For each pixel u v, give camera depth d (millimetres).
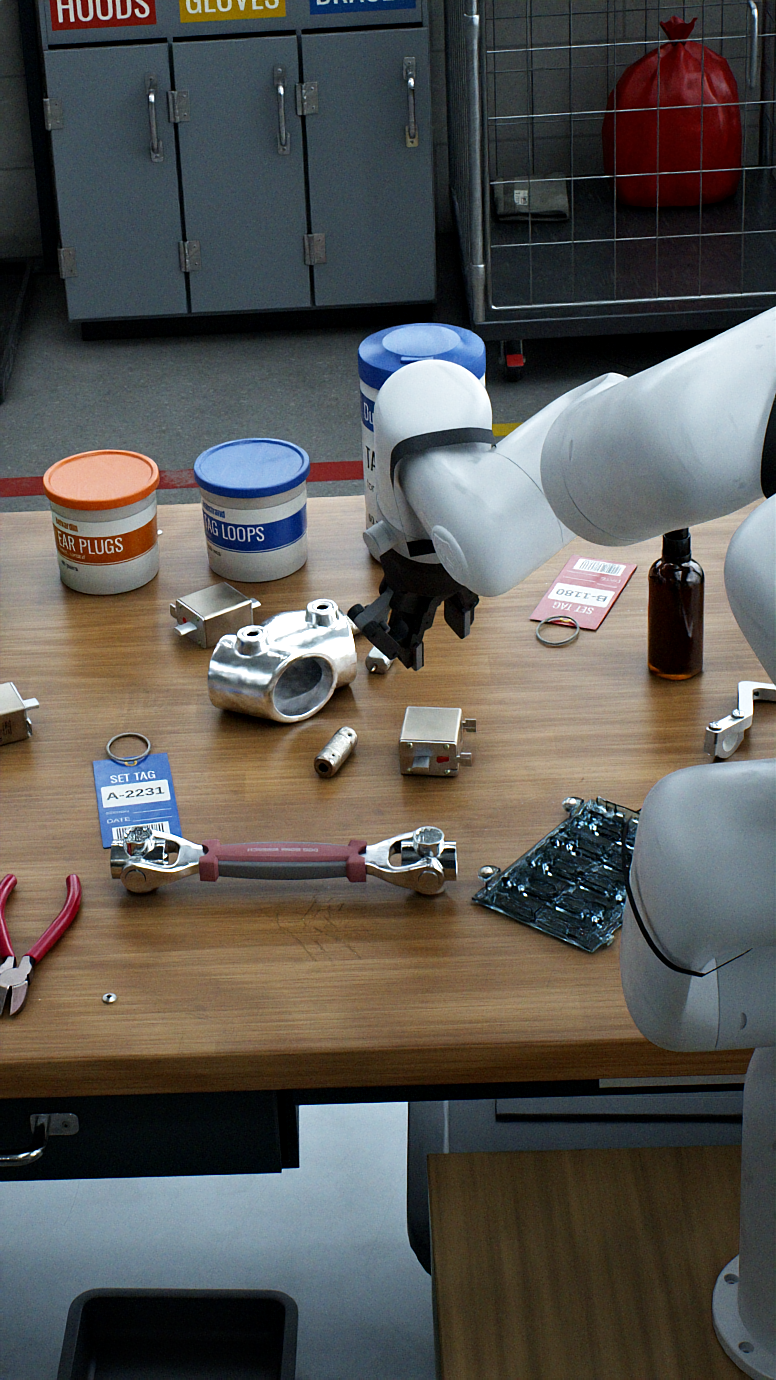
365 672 2042
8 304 5172
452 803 1859
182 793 1898
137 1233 2353
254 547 2179
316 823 1848
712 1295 1519
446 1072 1616
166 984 1687
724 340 1276
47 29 4684
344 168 4750
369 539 1619
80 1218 2377
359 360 2147
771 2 5074
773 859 1257
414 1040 1614
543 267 4790
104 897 1783
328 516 2302
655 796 1299
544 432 1517
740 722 1889
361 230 4800
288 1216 2359
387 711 1984
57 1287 2297
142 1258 2323
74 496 2165
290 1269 2296
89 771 1936
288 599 2164
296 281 4848
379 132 4719
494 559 1486
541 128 5285
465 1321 1515
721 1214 1581
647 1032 1369
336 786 1891
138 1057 1621
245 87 4694
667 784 1296
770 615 1152
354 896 1762
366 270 4833
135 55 4677
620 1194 1604
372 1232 2332
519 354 4591
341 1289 2269
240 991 1674
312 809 1866
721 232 4889
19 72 5281
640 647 2045
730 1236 1563
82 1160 1714
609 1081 1668
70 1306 2220
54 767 1945
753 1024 1345
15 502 4349
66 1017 1662
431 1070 1616
